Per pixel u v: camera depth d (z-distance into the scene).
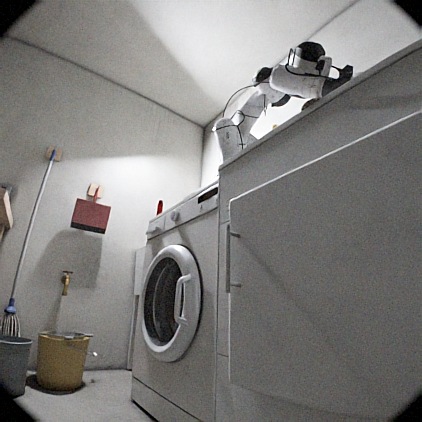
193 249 0.918
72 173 1.757
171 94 2.368
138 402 0.966
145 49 1.908
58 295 1.478
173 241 1.068
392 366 0.284
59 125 1.785
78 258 1.623
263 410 0.453
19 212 1.466
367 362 0.312
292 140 0.588
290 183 0.516
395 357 0.286
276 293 0.473
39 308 1.387
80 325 1.505
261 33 1.763
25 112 1.640
